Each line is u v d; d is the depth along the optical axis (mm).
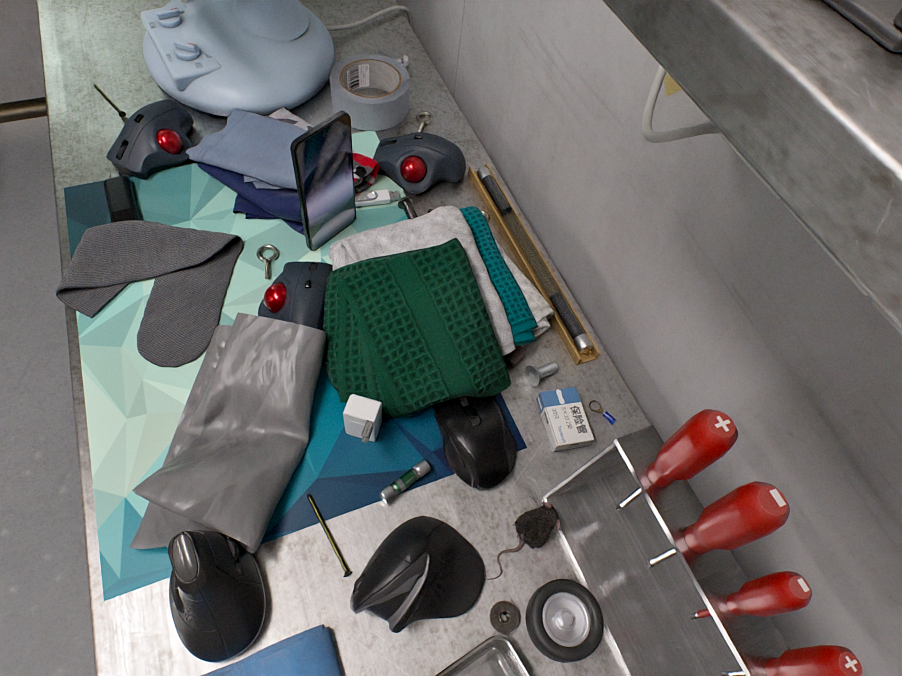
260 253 693
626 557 543
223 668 472
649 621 516
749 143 180
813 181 164
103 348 618
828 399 470
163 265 670
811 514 519
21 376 1443
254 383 573
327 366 604
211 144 764
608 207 677
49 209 1720
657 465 445
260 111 806
